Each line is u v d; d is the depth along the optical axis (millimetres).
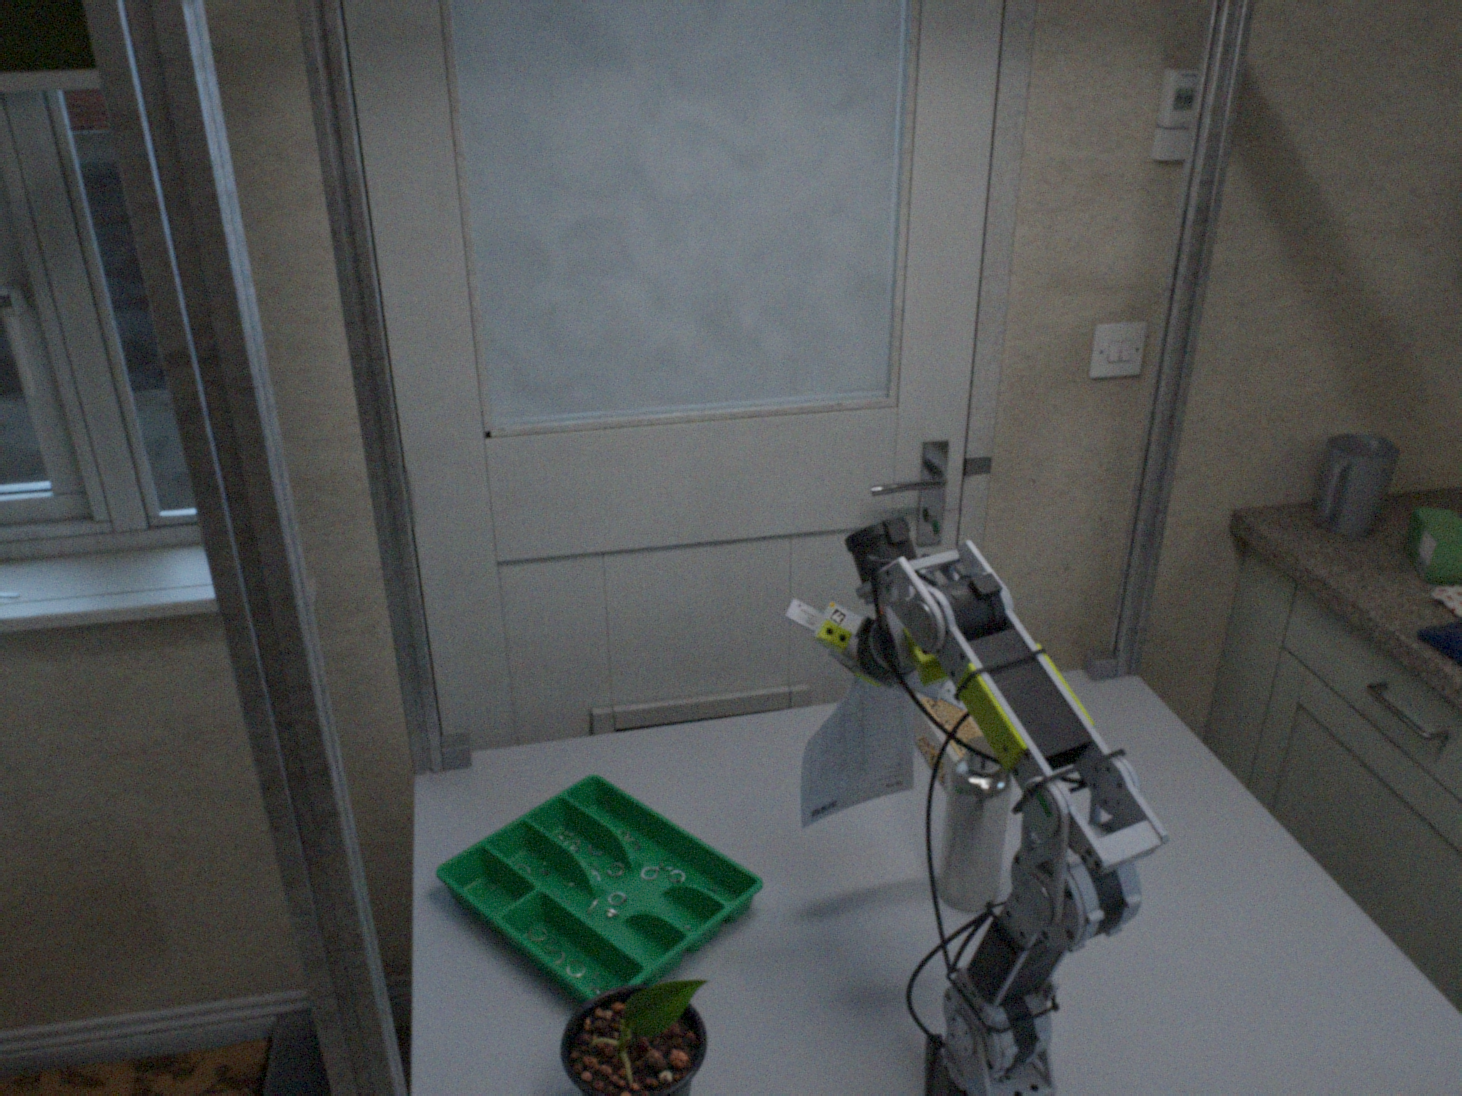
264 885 1996
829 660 2031
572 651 1924
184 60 494
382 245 1577
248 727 638
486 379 1689
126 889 1946
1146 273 1815
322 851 684
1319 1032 1264
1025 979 1038
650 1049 1140
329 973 727
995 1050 1057
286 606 612
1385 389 1998
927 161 1672
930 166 1676
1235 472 2012
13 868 1887
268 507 587
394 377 1659
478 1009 1301
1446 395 2029
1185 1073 1221
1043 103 1667
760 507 1863
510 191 1595
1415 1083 1205
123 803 1874
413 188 1553
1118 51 1655
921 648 1054
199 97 501
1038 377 1858
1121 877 921
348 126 1280
